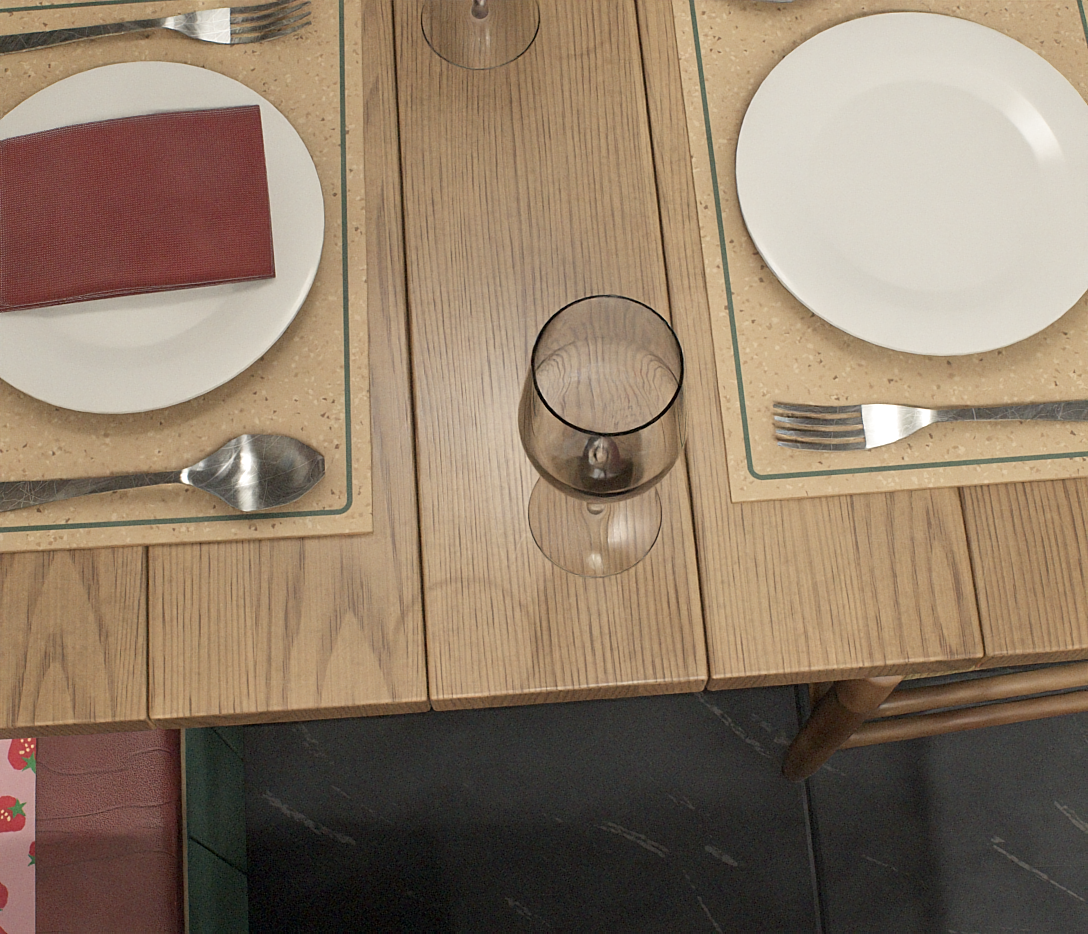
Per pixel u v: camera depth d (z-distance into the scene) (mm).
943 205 945
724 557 893
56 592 887
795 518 900
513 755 1609
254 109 944
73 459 907
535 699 885
